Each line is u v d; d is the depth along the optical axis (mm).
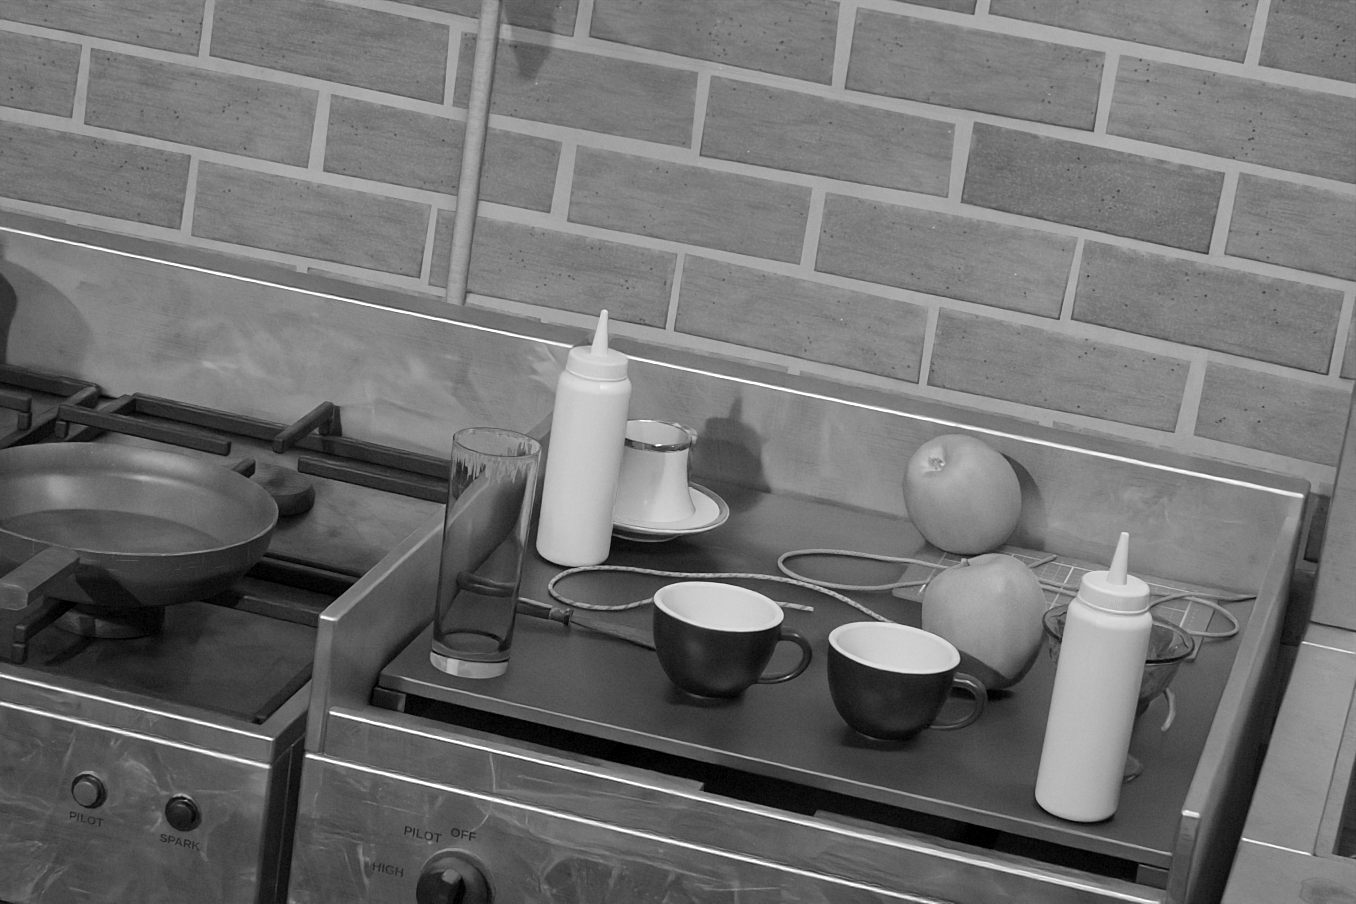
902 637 2582
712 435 3043
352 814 2460
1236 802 2807
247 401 3141
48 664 2582
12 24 3228
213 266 3126
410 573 2576
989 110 3015
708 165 3095
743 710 2559
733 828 2389
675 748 2492
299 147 3186
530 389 3070
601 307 3150
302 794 2466
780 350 3118
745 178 3088
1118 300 3030
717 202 3100
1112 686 2413
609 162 3115
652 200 3114
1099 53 2980
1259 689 2789
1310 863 2433
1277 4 2933
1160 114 2981
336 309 3097
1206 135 2976
